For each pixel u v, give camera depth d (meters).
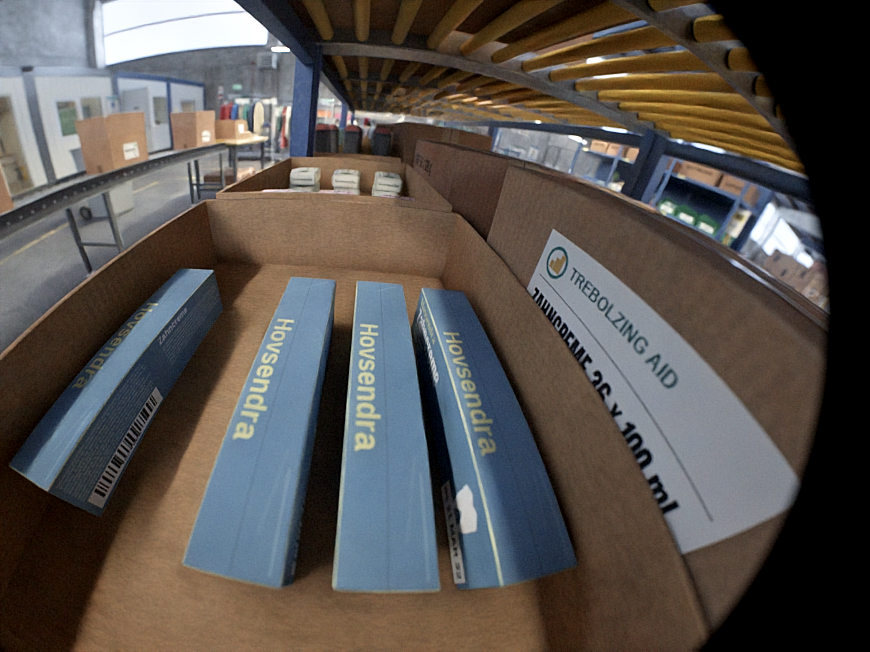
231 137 2.910
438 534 0.114
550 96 0.579
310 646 0.073
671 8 0.086
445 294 0.206
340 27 0.403
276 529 0.081
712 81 0.143
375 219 0.277
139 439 0.137
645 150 0.515
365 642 0.076
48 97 2.965
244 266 0.313
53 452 0.084
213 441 0.147
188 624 0.073
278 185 0.526
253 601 0.086
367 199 0.293
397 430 0.116
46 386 0.106
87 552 0.083
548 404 0.117
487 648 0.070
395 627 0.080
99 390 0.115
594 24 0.169
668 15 0.099
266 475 0.096
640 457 0.065
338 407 0.174
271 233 0.293
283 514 0.085
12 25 3.165
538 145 9.113
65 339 0.120
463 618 0.081
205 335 0.216
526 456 0.104
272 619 0.081
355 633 0.078
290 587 0.092
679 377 0.056
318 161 0.594
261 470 0.098
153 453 0.134
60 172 3.883
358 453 0.107
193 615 0.076
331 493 0.130
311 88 0.504
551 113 0.757
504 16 0.239
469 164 0.295
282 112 5.118
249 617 0.080
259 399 0.124
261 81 8.414
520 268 0.164
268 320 0.238
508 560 0.071
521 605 0.082
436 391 0.162
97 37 6.192
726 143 0.270
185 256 0.247
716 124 0.231
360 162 0.591
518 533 0.079
